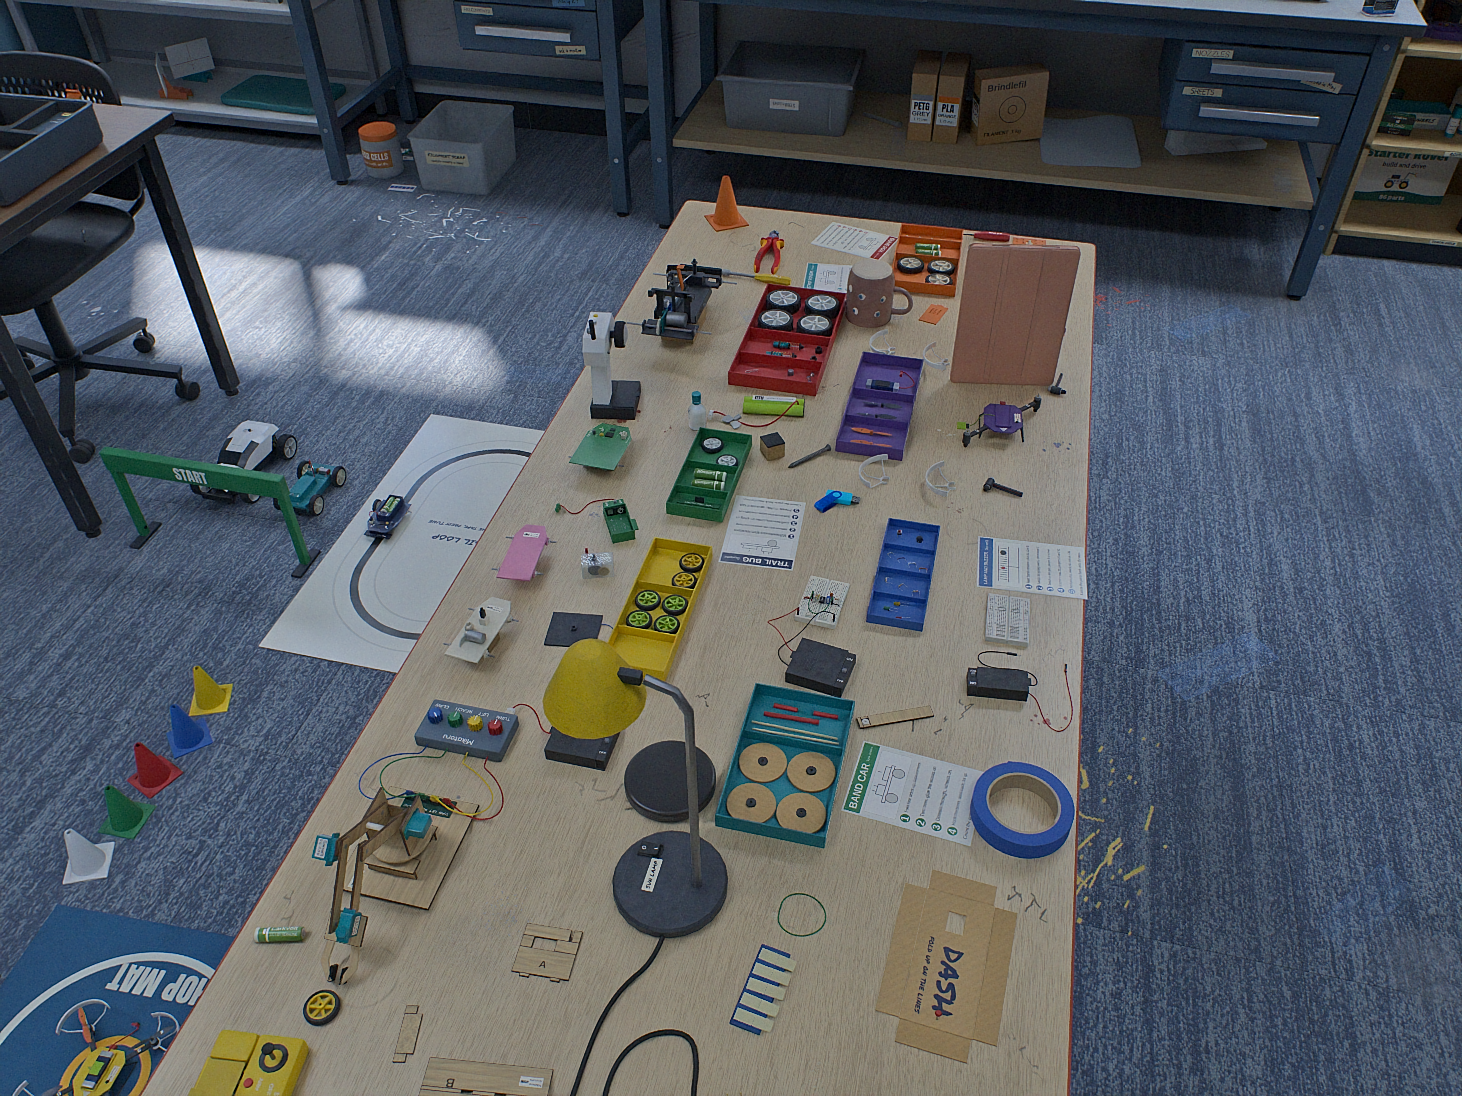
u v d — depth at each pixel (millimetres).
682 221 2397
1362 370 3155
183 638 2431
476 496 2767
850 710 1428
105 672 2361
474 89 4325
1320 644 2407
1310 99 3061
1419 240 3533
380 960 1191
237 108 4248
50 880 2007
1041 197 3935
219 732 2246
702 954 1195
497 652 1507
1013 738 1400
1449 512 2716
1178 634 2430
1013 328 1881
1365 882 1995
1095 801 2121
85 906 1970
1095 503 2745
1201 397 3064
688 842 1275
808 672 1455
